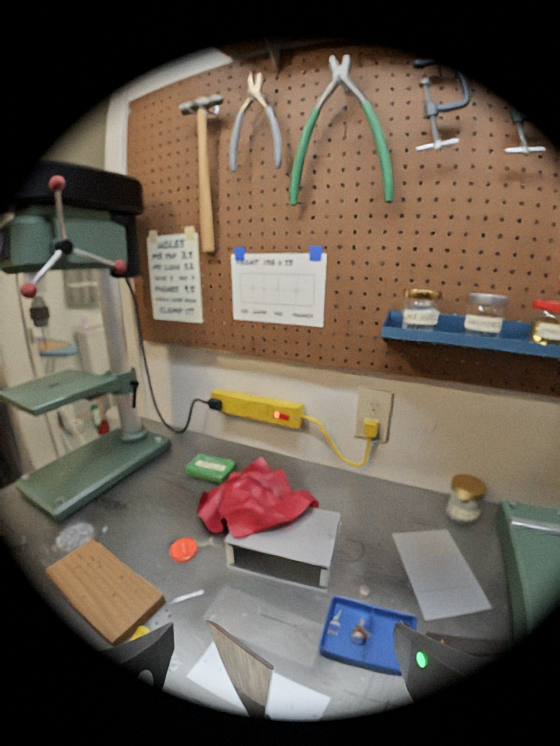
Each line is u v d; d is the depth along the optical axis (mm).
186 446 726
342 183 478
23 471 1490
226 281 613
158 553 433
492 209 411
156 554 431
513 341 375
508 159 380
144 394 836
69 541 429
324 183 488
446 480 591
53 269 447
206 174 530
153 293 693
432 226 450
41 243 410
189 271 637
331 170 477
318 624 345
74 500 489
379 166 450
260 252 567
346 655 295
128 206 530
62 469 563
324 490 591
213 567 418
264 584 397
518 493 543
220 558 434
